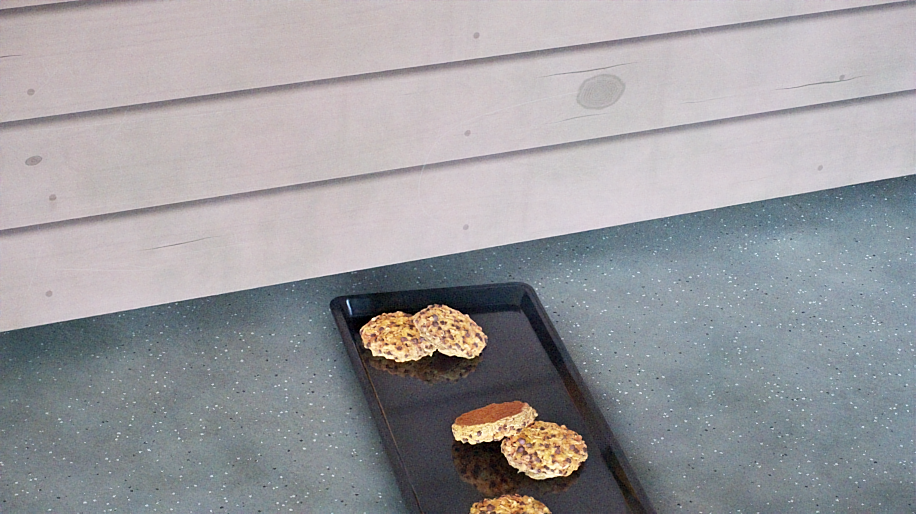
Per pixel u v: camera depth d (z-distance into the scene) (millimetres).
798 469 1839
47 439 1815
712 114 2110
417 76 1943
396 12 1902
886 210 2273
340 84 1913
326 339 1982
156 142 1862
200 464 1796
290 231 1965
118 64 1811
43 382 1892
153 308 2013
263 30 1854
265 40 1860
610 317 2046
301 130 1919
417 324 1957
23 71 1778
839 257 2176
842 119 2185
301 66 1887
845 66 2153
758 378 1964
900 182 2333
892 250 2196
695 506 1783
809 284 2124
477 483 1786
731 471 1831
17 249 1854
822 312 2077
